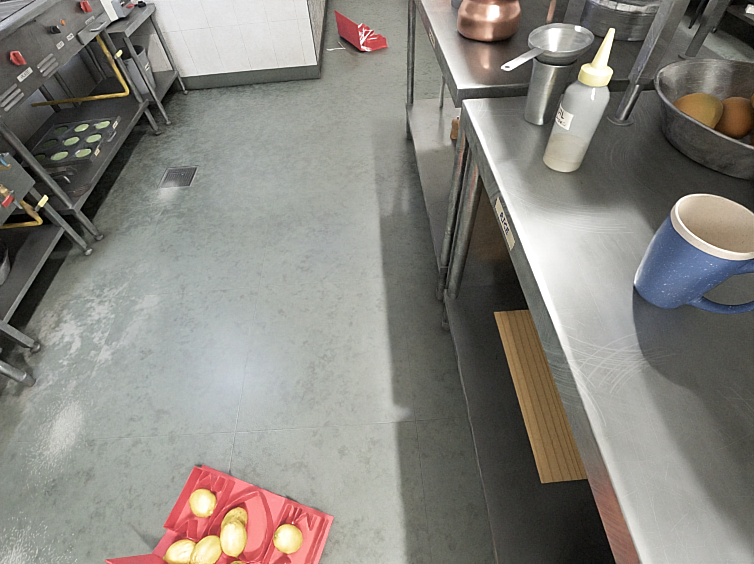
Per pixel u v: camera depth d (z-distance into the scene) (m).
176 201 1.933
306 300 1.508
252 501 1.068
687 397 0.364
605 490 0.333
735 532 0.293
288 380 1.302
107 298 1.561
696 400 0.362
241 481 1.106
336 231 1.739
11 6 1.429
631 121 0.664
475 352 1.097
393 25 3.327
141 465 1.147
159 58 2.534
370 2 3.768
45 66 1.453
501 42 0.913
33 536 1.032
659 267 0.392
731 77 0.660
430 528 1.016
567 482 0.877
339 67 2.826
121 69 2.015
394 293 1.509
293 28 2.447
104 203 1.957
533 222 0.523
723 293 0.437
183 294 1.555
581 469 0.891
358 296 1.508
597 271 0.466
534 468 0.900
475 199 0.878
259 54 2.564
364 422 1.203
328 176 1.996
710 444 0.336
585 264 0.473
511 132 0.663
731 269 0.345
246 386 1.295
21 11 1.372
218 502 1.025
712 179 0.565
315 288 1.543
